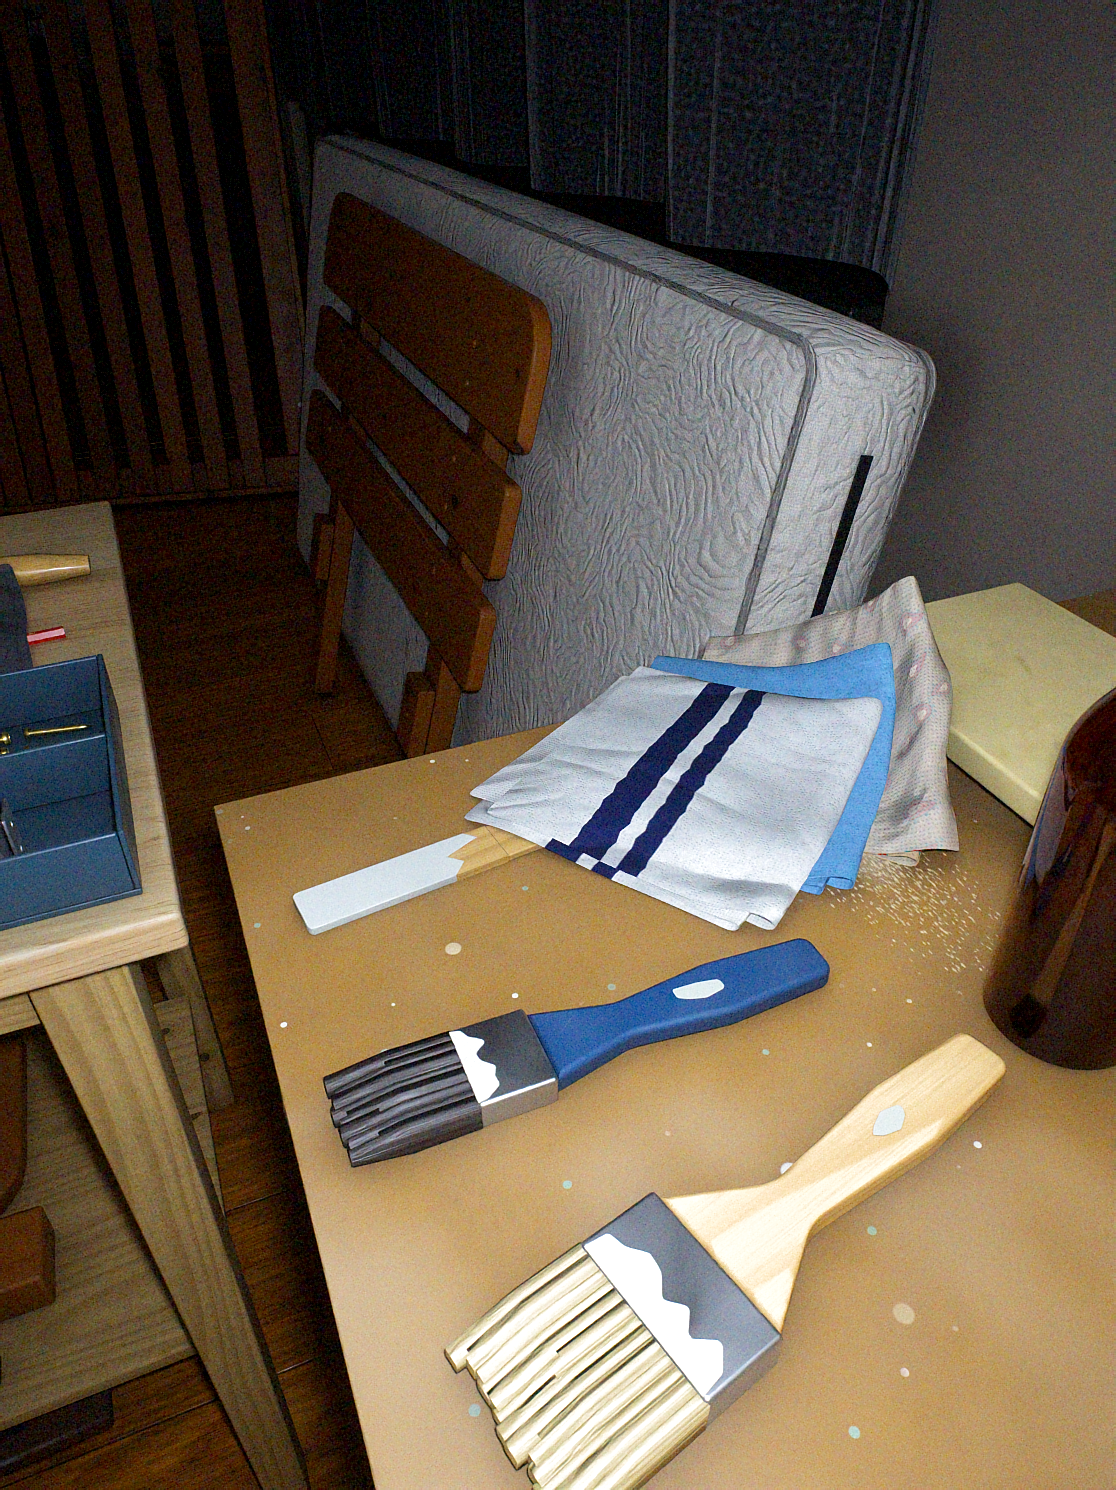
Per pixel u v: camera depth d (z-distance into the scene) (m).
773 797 0.530
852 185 0.814
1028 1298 0.337
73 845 0.482
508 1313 0.320
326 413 1.814
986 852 0.514
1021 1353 0.324
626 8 1.042
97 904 0.504
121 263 3.775
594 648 1.106
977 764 0.522
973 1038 0.405
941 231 0.841
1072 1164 0.376
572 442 1.120
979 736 0.528
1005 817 0.536
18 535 0.863
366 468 1.602
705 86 0.839
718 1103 0.398
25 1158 0.966
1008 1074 0.408
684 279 0.956
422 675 1.435
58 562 0.778
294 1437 0.899
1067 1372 0.319
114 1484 0.952
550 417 1.166
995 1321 0.332
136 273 2.607
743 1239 0.339
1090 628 0.617
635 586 1.018
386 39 1.602
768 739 0.566
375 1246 0.354
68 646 0.711
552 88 1.113
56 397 2.678
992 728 0.534
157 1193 0.648
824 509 0.841
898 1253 0.350
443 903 0.489
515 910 0.485
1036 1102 0.397
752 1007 0.426
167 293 3.883
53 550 0.838
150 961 1.475
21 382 2.652
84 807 0.561
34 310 2.600
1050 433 0.787
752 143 0.845
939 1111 0.378
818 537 0.853
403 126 1.662
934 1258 0.348
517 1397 0.303
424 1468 0.300
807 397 0.792
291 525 2.713
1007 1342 0.326
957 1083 0.388
